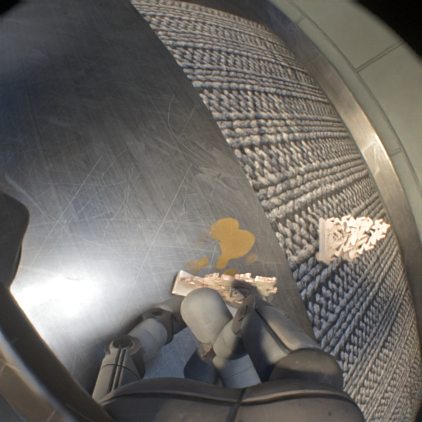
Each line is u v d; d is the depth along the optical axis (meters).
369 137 0.458
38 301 0.160
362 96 0.435
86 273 0.180
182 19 0.314
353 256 0.317
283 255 0.275
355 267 0.349
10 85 0.173
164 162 0.231
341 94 0.461
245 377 0.118
